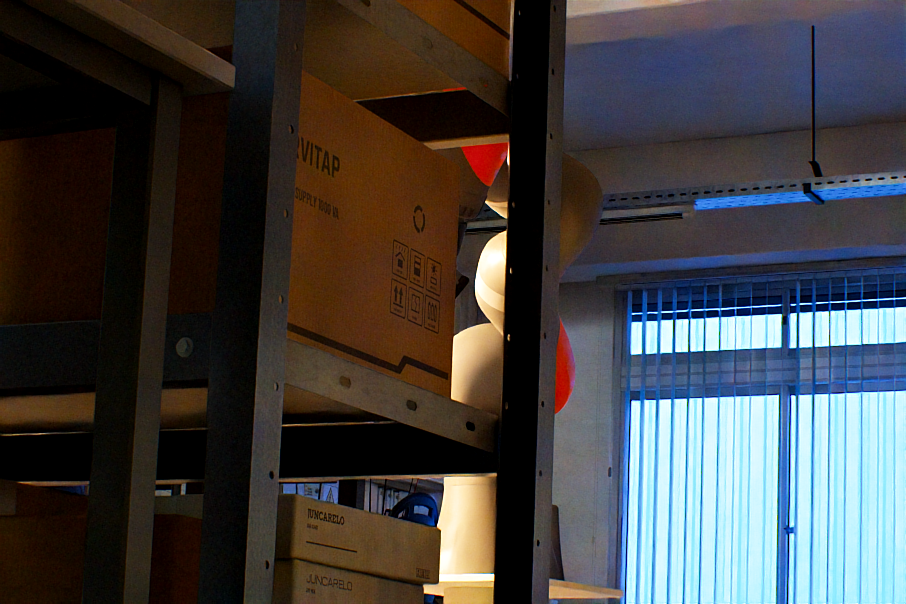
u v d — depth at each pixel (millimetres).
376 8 2086
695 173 9789
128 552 1617
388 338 2105
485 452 2292
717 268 9892
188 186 1900
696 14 6420
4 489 2208
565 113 9514
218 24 2213
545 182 2314
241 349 1757
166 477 2469
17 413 2417
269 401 1762
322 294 1984
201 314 1787
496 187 3084
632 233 9870
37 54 1560
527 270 2350
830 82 8904
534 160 2374
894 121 9404
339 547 2017
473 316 10465
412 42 2154
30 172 1981
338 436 2377
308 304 1959
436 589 3572
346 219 2035
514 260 2333
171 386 1806
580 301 10273
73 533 1839
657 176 9873
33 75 1716
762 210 9604
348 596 2038
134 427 1635
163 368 1794
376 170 2099
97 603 1614
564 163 3286
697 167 9791
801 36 8351
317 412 2311
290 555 1942
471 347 3557
